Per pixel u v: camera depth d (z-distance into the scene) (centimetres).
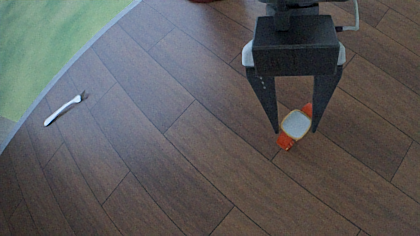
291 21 18.6
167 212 33.2
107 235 30.8
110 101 41.5
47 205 31.8
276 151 37.7
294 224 32.9
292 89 42.4
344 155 37.3
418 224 32.1
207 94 42.0
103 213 32.3
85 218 31.6
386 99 41.5
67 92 42.5
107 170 35.6
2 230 27.9
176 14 50.9
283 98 41.6
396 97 41.7
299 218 33.3
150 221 32.4
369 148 37.7
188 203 34.0
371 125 39.4
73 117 39.9
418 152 37.2
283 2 15.8
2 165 34.1
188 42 47.2
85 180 34.6
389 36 47.8
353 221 32.9
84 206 32.5
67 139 37.8
